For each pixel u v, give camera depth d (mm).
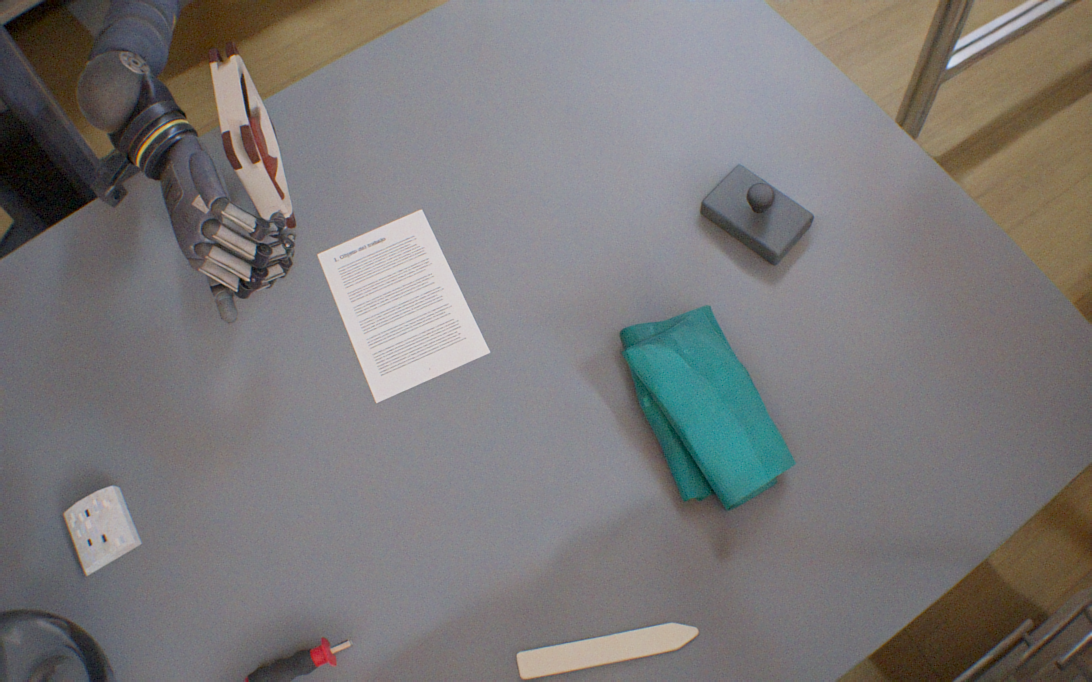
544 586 741
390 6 2036
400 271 874
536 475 781
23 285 901
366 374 831
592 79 961
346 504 780
